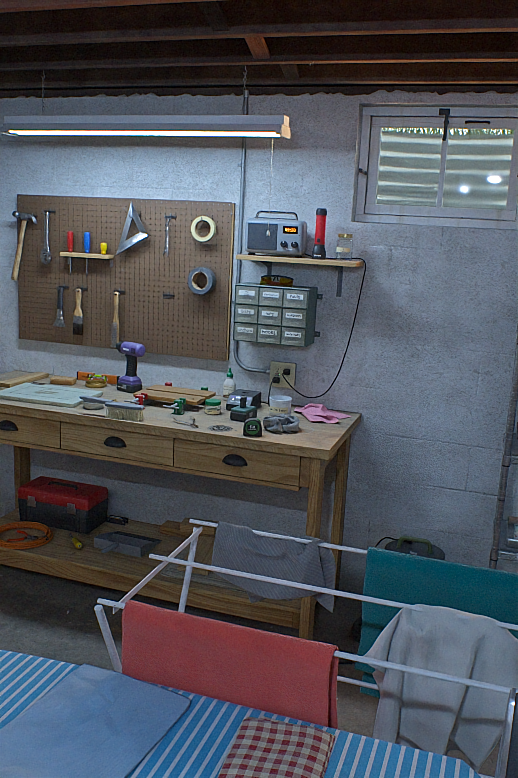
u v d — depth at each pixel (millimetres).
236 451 2954
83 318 3699
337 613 3422
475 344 3152
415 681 1452
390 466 3369
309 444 2846
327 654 1278
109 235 3569
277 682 1318
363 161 3240
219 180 3373
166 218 3409
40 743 1190
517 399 2784
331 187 3222
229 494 3654
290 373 3383
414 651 1447
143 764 1166
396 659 1445
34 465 3991
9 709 1279
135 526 3774
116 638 3131
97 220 3575
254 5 2316
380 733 1452
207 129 2845
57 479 3858
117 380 3687
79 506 3626
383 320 3258
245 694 1339
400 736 1524
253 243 3234
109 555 3438
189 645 1359
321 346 3367
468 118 3082
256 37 2619
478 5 2117
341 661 3022
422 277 3171
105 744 1198
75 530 3666
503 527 3132
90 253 3611
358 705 2765
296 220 3176
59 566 3388
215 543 1812
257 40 2635
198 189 3414
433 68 2936
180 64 2855
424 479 3331
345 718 2688
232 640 1330
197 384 3597
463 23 2138
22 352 3882
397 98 3067
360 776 1163
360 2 2216
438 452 3288
